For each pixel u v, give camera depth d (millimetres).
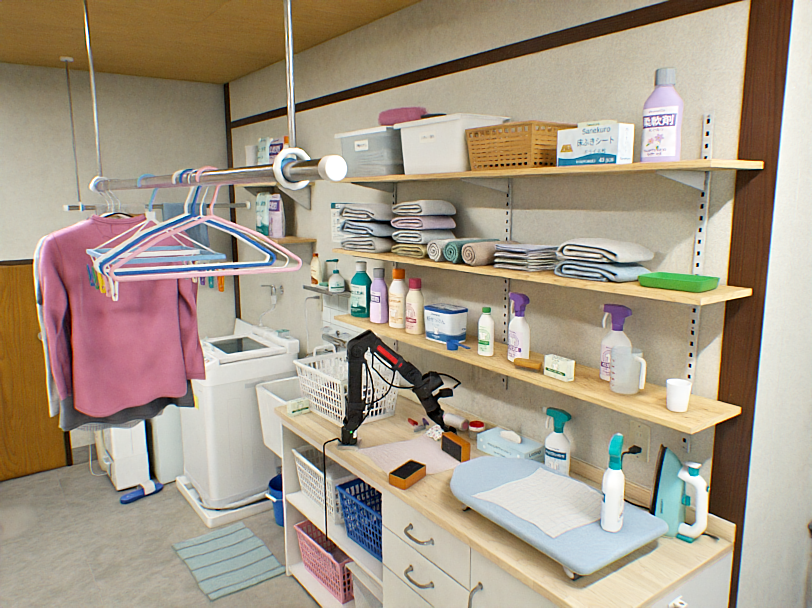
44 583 2906
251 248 4336
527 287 2236
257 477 3538
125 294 2011
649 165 1514
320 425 2580
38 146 3826
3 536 3311
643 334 1869
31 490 3829
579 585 1515
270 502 3564
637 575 1553
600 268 1731
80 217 4014
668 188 1755
